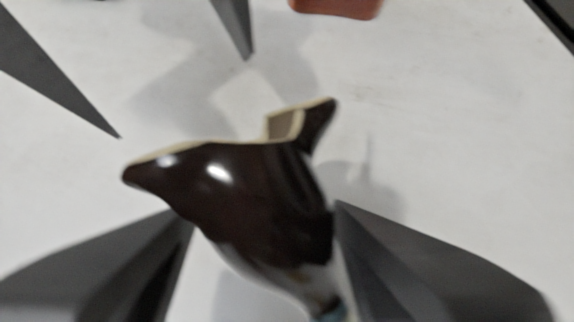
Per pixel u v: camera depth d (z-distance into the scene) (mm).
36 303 69
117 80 359
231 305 290
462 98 369
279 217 111
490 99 370
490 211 327
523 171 343
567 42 512
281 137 143
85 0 393
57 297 71
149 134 340
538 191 336
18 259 296
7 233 303
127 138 338
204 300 290
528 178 340
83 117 111
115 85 357
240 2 121
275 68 373
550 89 377
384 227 112
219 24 390
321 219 119
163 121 346
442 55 387
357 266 123
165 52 374
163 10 393
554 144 354
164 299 114
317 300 132
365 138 348
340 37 390
